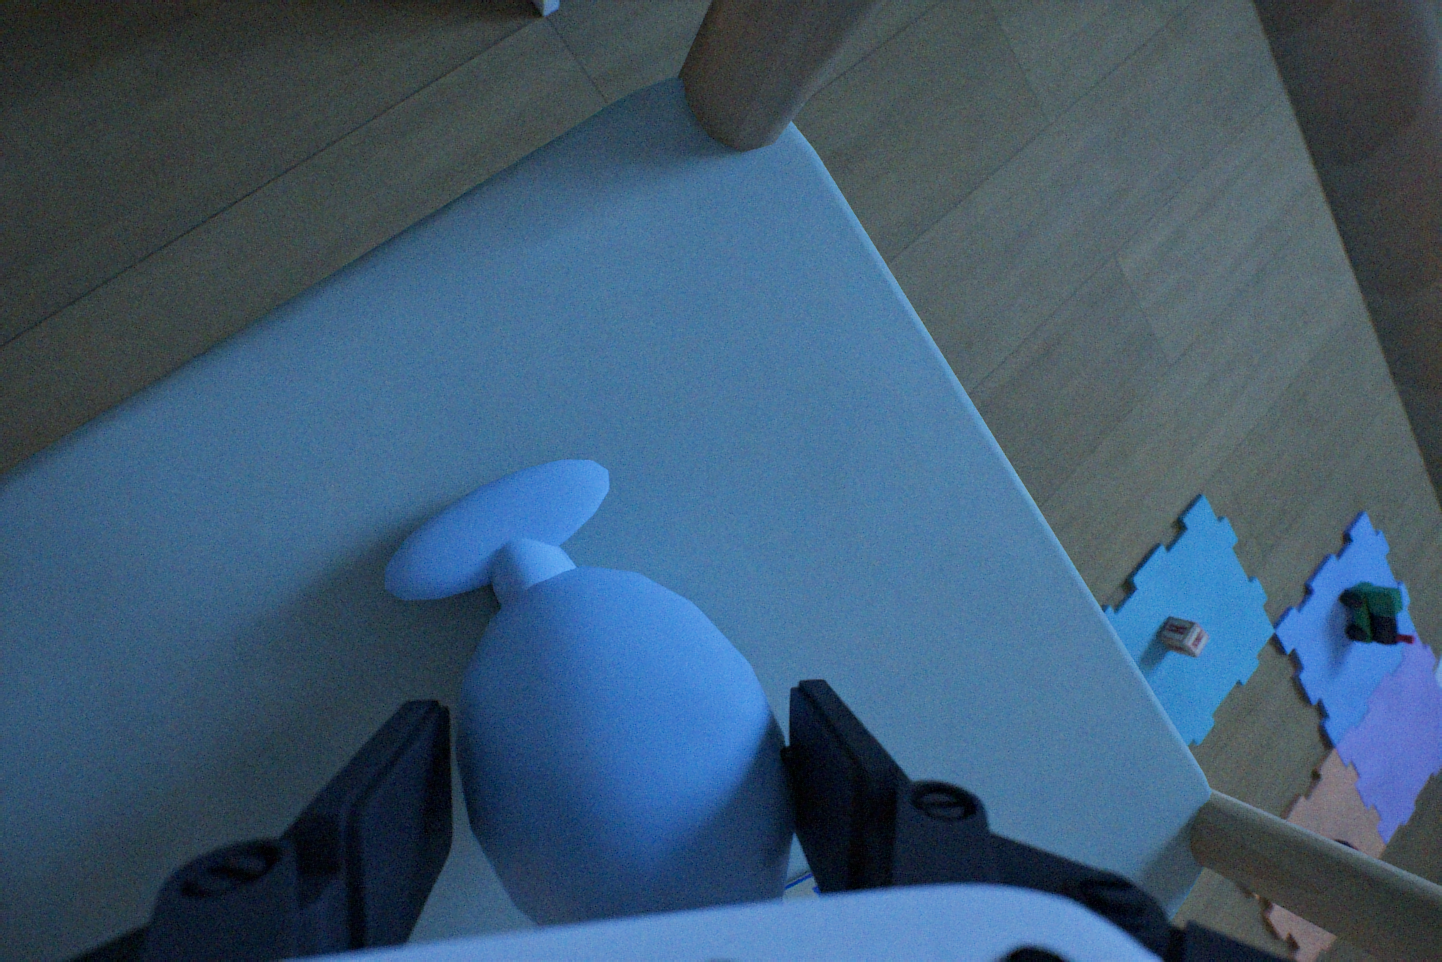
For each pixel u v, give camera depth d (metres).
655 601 0.124
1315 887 0.215
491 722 0.107
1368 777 1.109
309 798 0.141
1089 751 0.229
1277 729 1.018
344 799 0.080
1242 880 0.238
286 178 0.494
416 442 0.143
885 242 0.691
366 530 0.141
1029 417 0.783
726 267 0.166
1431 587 1.155
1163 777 0.245
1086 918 0.056
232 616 0.133
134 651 0.128
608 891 0.095
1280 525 0.980
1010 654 0.212
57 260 0.450
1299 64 0.085
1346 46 0.080
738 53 0.135
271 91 0.487
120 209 0.460
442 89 0.528
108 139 0.455
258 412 0.132
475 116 0.538
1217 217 0.877
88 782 0.126
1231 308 0.902
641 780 0.098
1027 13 0.735
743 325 0.169
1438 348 0.095
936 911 0.056
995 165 0.736
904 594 0.194
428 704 0.111
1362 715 1.087
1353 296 1.003
